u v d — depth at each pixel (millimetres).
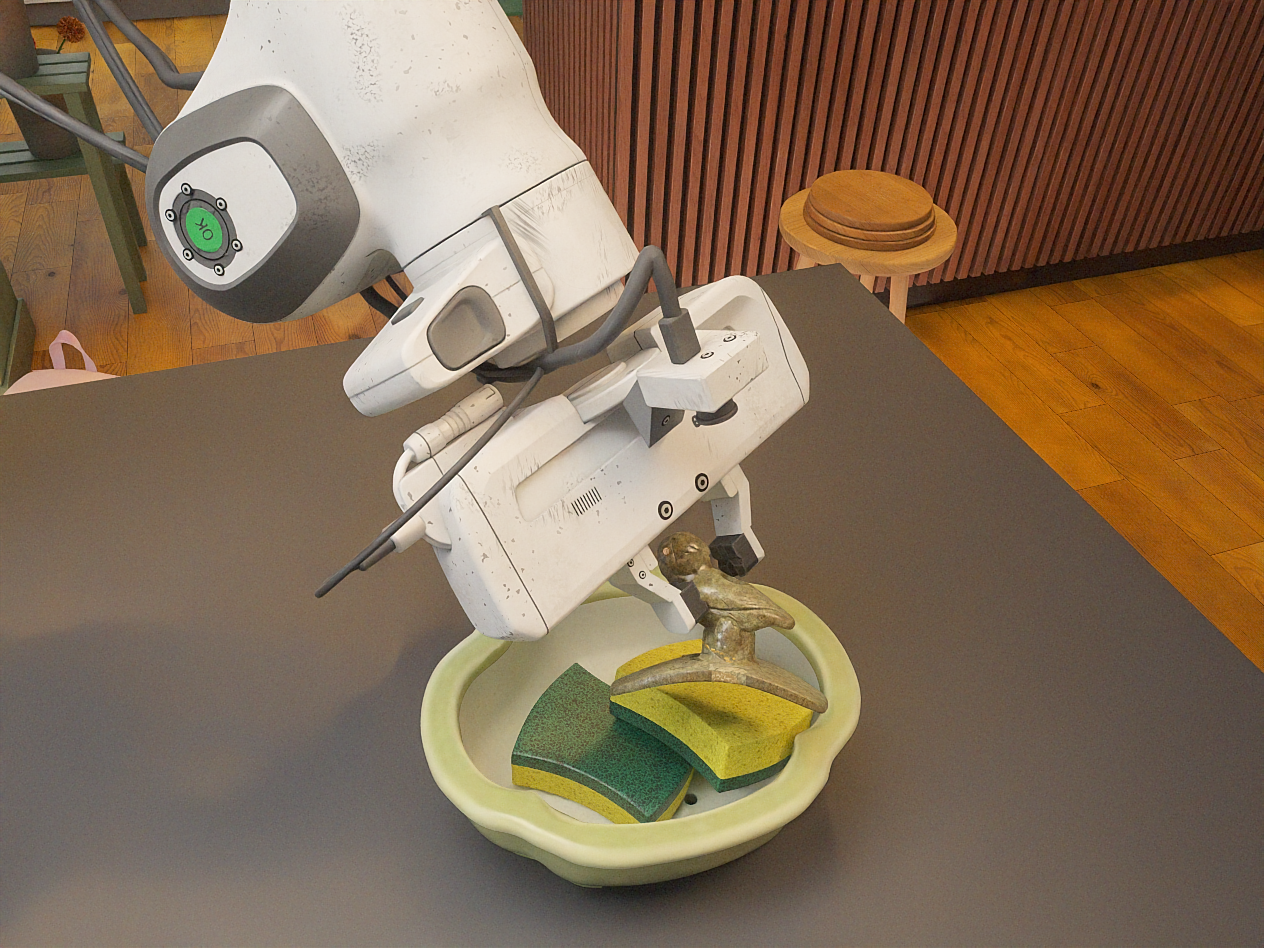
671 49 1966
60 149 2455
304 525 718
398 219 397
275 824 545
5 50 2104
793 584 692
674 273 2292
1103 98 2403
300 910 510
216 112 394
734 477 469
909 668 640
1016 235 2570
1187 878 540
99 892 513
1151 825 563
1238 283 2819
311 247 402
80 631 639
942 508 756
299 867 527
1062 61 2289
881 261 1910
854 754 591
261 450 779
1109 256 2786
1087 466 2186
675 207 2187
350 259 420
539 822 464
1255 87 2530
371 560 374
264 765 572
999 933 514
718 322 461
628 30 1915
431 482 390
